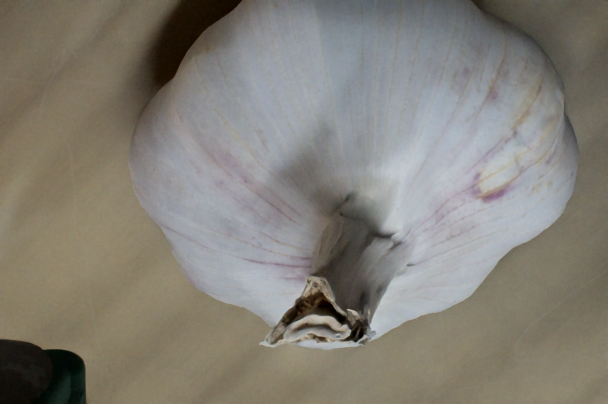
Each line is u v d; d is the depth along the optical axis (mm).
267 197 171
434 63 167
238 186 172
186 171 178
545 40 208
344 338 142
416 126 166
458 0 175
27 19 205
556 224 221
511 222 178
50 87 210
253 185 171
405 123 166
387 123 166
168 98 183
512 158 172
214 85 172
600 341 230
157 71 209
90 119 212
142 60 208
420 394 234
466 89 168
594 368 233
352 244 158
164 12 205
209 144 172
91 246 221
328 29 168
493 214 176
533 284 225
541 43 208
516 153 172
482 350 230
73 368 90
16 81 209
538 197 179
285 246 173
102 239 221
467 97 168
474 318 228
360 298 150
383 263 164
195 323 227
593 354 231
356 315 144
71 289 224
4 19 205
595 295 226
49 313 226
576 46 208
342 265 151
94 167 215
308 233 172
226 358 230
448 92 167
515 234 182
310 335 146
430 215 170
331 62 167
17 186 216
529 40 182
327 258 152
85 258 222
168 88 186
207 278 183
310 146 167
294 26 169
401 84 166
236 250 176
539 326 229
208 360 230
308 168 168
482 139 170
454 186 171
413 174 167
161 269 223
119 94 210
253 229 174
